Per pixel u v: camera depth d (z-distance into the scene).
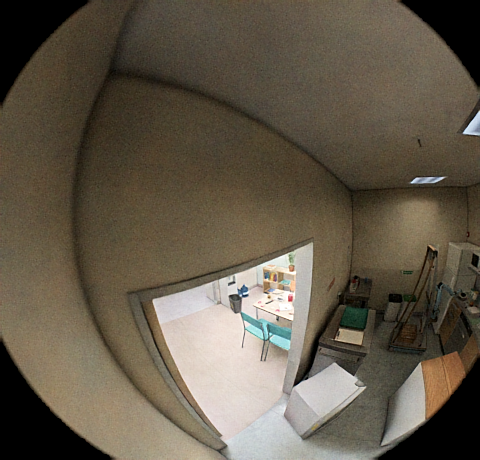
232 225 0.536
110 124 0.246
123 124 0.272
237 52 0.257
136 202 0.321
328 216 1.364
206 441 0.285
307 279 1.071
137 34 0.113
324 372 0.838
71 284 0.146
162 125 0.351
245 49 0.247
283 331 1.644
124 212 0.299
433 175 0.923
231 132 0.532
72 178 0.186
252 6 0.102
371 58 0.169
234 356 1.962
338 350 1.022
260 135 0.654
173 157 0.385
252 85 0.406
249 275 4.597
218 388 1.288
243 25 0.162
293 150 0.880
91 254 0.236
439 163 0.595
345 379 0.674
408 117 0.344
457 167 0.446
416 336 0.908
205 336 2.469
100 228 0.256
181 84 0.360
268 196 0.681
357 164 1.176
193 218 0.434
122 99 0.251
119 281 0.280
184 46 0.208
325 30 0.139
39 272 0.059
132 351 0.262
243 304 3.737
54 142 0.081
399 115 0.366
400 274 1.997
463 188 0.772
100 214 0.256
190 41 0.195
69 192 0.176
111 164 0.268
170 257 0.382
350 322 1.291
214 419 0.761
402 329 1.141
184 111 0.394
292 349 1.146
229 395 1.174
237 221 0.552
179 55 0.236
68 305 0.109
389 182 1.720
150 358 0.294
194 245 0.435
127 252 0.302
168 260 0.378
